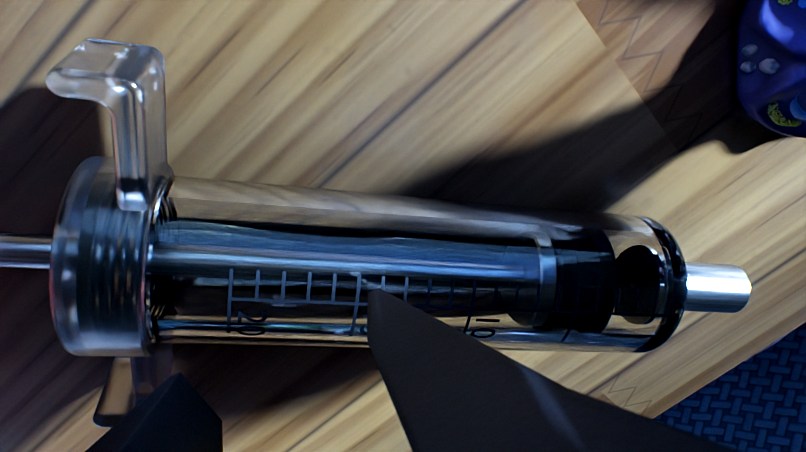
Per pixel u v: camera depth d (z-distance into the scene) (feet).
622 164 0.361
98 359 0.381
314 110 0.314
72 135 0.302
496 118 0.332
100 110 0.297
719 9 0.317
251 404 0.423
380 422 0.454
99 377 0.389
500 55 0.313
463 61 0.312
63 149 0.305
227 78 0.298
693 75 0.336
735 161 0.372
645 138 0.353
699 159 0.367
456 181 0.350
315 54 0.298
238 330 0.271
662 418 1.807
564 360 0.447
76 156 0.308
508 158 0.347
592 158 0.355
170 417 0.212
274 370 0.409
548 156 0.350
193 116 0.306
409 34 0.300
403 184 0.346
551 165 0.354
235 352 0.395
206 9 0.280
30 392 0.387
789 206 0.399
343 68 0.304
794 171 0.383
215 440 0.237
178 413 0.218
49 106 0.293
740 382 1.718
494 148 0.342
